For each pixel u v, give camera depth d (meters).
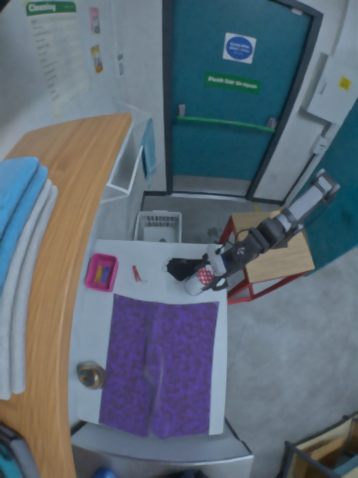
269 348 1.392
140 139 1.454
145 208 2.043
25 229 0.148
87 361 0.599
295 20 0.452
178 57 0.865
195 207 2.065
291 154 1.454
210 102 1.178
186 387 0.572
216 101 1.165
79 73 0.464
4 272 0.115
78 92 0.506
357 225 0.998
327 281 1.678
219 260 0.509
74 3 0.209
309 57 0.648
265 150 1.529
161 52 0.797
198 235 1.905
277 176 1.731
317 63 0.651
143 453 0.347
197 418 0.505
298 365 1.288
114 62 0.693
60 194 0.219
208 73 0.964
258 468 0.738
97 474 0.219
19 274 0.137
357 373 1.120
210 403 0.538
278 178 1.754
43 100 0.349
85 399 0.516
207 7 0.514
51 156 0.261
